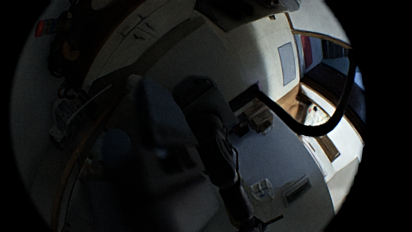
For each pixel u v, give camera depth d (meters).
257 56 1.026
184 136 0.062
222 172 0.202
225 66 0.404
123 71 1.066
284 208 0.450
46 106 0.269
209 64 0.398
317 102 0.843
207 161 0.201
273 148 1.065
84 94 0.781
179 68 0.403
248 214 0.140
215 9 0.422
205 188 0.054
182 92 0.422
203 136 0.264
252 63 1.091
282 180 0.712
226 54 0.372
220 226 0.748
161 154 1.398
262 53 0.992
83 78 0.263
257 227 0.113
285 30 0.689
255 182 0.947
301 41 0.698
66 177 0.249
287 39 0.774
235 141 1.578
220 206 0.982
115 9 0.144
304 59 0.895
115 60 0.457
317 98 0.815
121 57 0.497
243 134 1.404
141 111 0.053
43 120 0.262
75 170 0.511
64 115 0.463
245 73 1.179
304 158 0.634
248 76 1.203
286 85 1.265
